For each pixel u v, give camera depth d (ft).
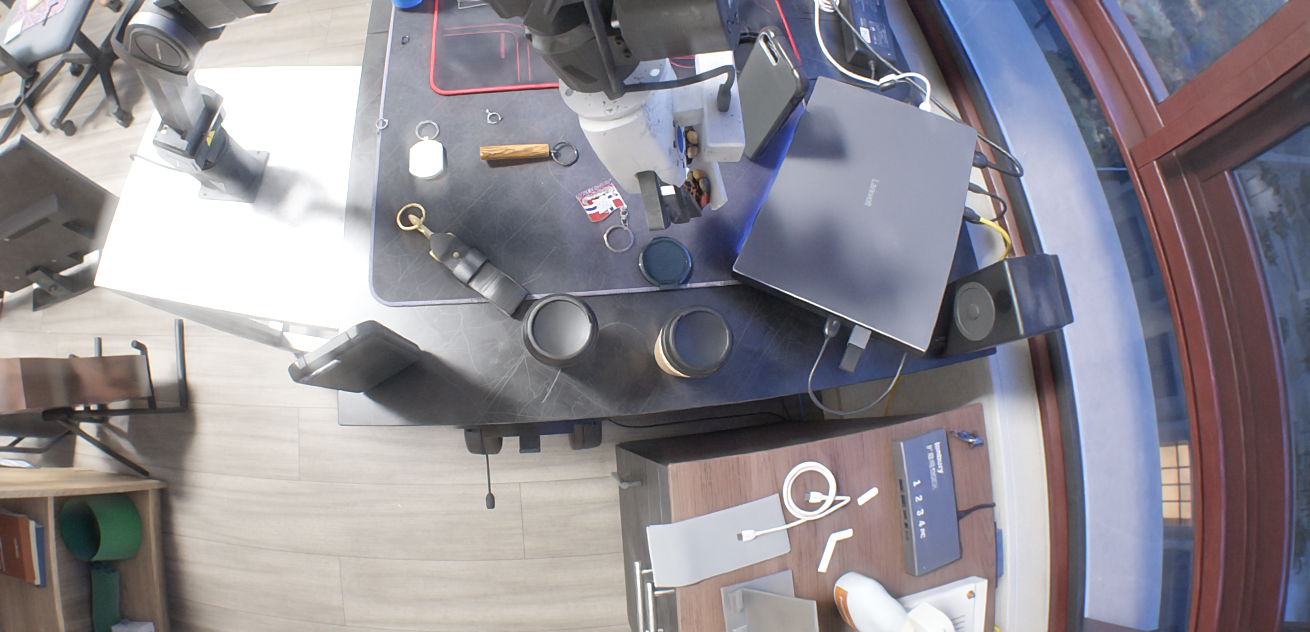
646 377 1.756
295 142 2.246
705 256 1.892
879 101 1.917
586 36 0.881
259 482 3.771
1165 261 1.162
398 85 2.156
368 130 2.093
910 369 1.739
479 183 1.994
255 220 2.117
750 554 1.644
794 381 1.740
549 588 3.531
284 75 2.382
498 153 1.965
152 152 2.251
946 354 1.682
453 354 1.786
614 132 1.067
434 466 3.862
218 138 1.893
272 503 3.715
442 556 3.614
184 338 4.181
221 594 3.400
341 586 3.498
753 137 1.918
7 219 3.202
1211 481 0.828
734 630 1.479
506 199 1.971
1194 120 0.986
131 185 2.189
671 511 1.731
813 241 1.727
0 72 3.676
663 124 1.114
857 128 1.887
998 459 1.965
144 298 2.254
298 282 2.022
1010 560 1.747
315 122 2.281
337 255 2.062
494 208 1.959
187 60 1.044
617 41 0.859
